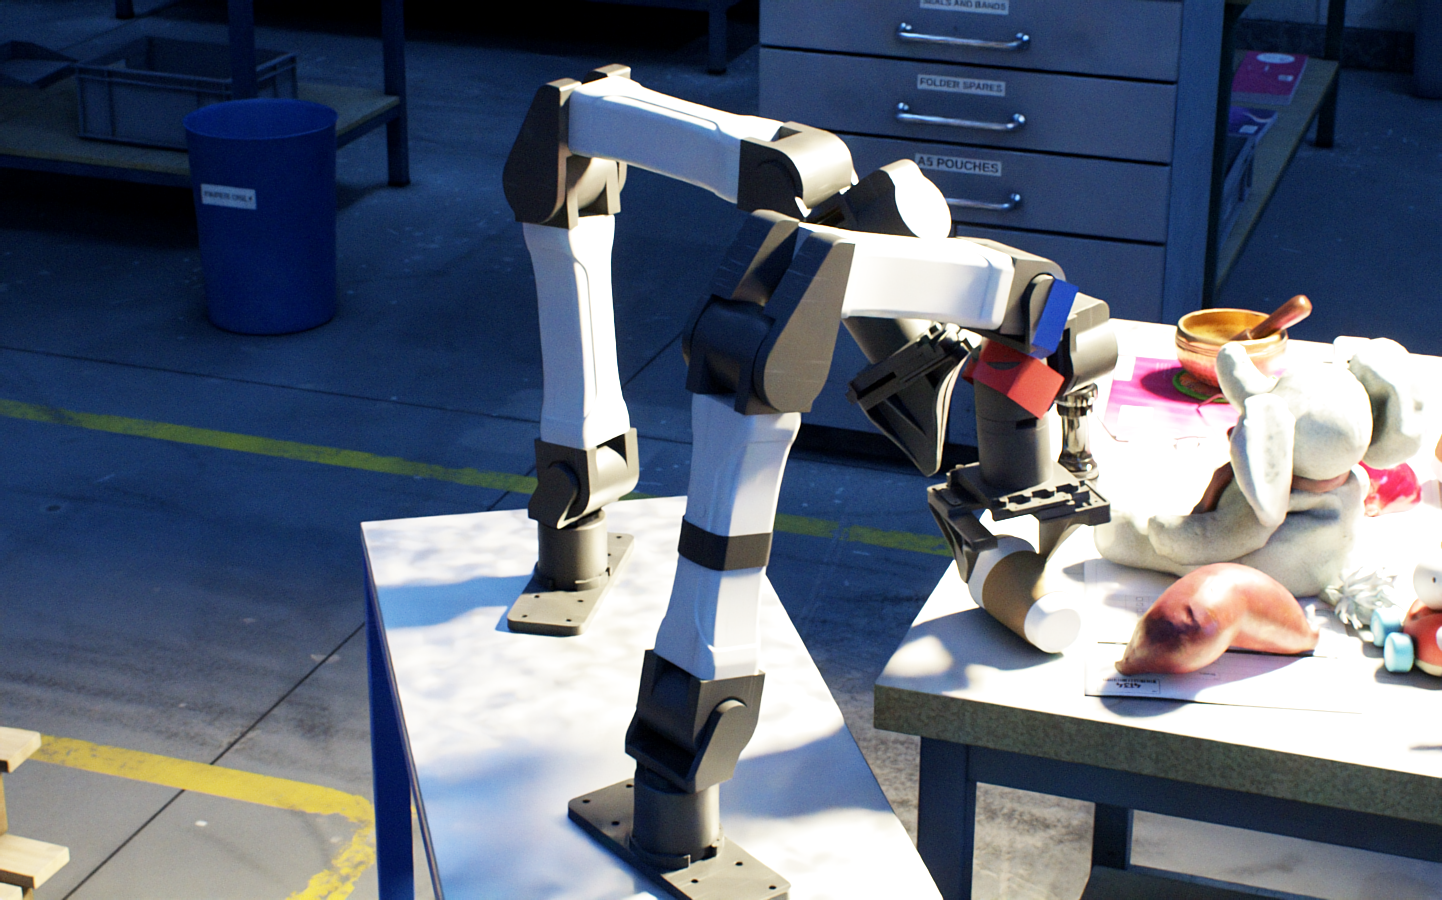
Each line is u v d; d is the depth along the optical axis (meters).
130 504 4.475
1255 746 1.928
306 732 3.726
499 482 4.573
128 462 4.648
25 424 4.812
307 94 6.169
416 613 2.301
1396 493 2.322
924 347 2.014
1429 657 2.021
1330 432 2.078
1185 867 3.405
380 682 2.510
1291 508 2.134
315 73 7.260
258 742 3.698
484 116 6.850
